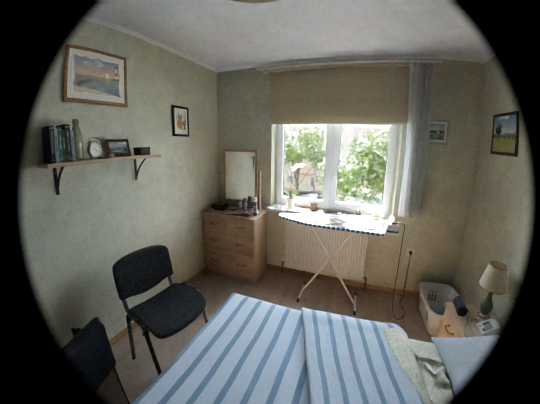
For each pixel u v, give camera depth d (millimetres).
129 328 1529
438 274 2388
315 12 1488
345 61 2314
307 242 2761
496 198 1673
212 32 1805
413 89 2144
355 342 1229
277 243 3023
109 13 1320
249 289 2660
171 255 2412
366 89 2290
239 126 2885
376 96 2269
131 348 1590
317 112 2506
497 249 1582
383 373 1025
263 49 2185
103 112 1571
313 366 1076
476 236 1964
